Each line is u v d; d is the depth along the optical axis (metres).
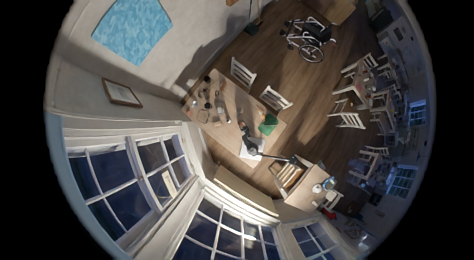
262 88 2.395
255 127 1.576
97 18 0.262
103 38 0.428
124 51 0.712
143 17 0.661
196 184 1.267
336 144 2.284
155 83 1.436
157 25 0.856
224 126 1.574
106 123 0.430
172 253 0.313
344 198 2.109
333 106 2.371
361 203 2.030
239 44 2.490
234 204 1.390
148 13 0.675
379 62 2.570
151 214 0.516
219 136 1.561
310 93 2.403
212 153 2.262
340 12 2.085
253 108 1.600
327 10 2.371
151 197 0.593
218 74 1.642
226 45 2.428
